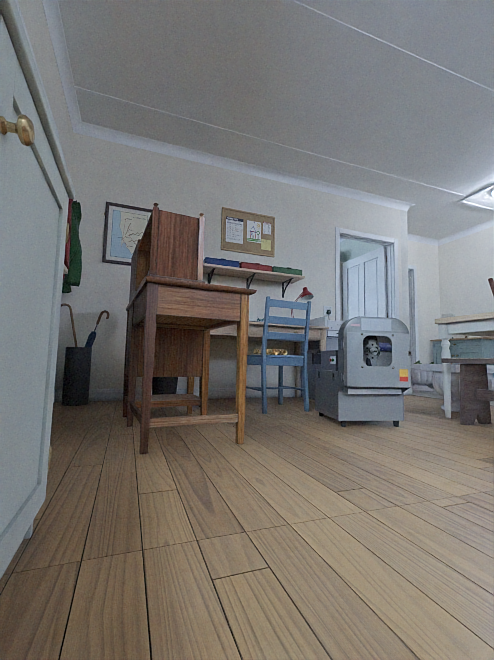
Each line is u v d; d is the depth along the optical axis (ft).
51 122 1.854
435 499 3.154
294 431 6.045
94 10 6.773
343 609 1.724
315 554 2.205
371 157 11.323
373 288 15.064
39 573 1.957
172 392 9.542
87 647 1.469
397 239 14.316
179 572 1.988
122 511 2.756
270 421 6.989
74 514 2.689
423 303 18.175
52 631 1.551
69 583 1.876
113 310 10.045
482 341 15.281
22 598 1.756
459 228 17.038
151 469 3.807
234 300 5.155
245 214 11.820
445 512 2.883
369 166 11.840
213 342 11.074
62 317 9.543
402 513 2.839
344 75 8.136
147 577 1.938
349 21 6.865
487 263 16.274
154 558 2.121
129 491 3.170
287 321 8.459
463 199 13.979
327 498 3.110
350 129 9.993
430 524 2.659
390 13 6.699
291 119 9.633
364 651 1.480
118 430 5.806
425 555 2.229
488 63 7.761
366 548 2.292
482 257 16.521
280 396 9.733
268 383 11.662
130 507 2.832
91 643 1.490
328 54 7.596
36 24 6.166
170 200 10.951
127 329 7.250
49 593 1.795
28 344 1.875
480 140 10.382
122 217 10.336
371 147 10.802
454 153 11.034
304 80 8.301
